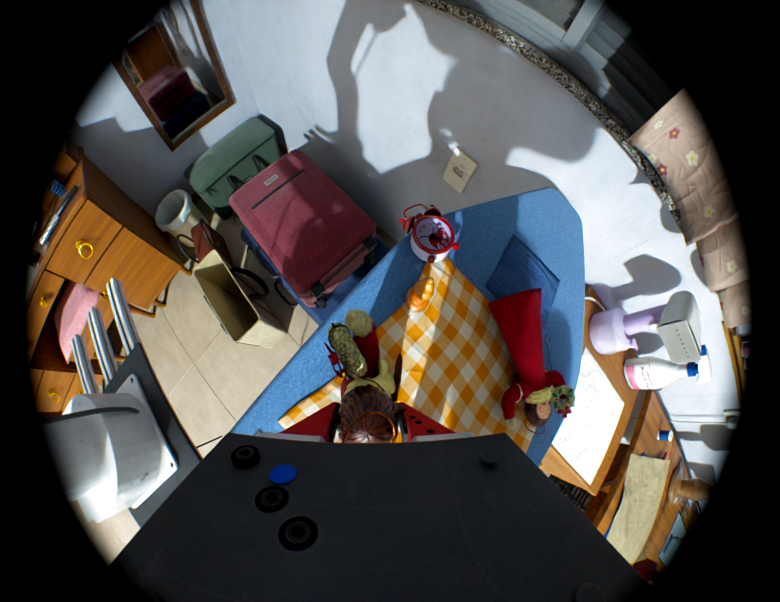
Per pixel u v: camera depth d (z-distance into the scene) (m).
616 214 0.357
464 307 0.300
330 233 0.722
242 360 1.040
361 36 0.434
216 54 0.648
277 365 1.058
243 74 0.840
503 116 0.403
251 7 0.470
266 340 0.943
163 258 0.824
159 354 0.975
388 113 0.608
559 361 0.304
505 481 0.051
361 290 0.290
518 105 0.362
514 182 0.508
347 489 0.051
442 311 0.296
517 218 0.346
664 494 0.377
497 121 0.422
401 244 0.310
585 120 0.287
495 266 0.321
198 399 0.967
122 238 0.584
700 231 0.147
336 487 0.051
